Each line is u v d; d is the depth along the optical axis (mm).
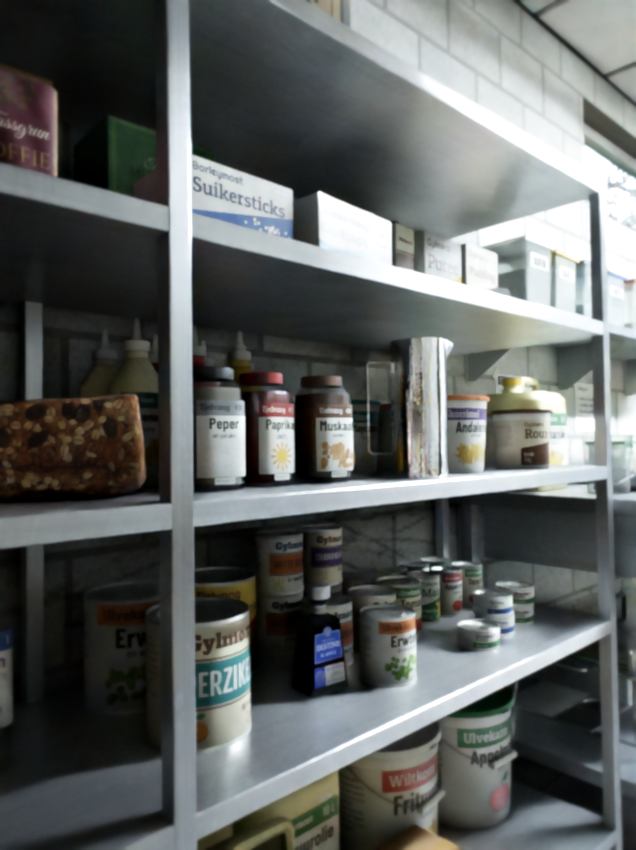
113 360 1097
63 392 1169
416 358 1132
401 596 1374
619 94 2909
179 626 734
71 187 664
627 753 1693
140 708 1032
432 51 1956
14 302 1093
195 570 1282
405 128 1208
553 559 1748
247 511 805
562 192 1534
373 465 1373
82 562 1182
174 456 736
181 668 734
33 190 638
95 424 763
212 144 1261
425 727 1429
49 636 1137
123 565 1236
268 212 983
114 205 695
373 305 1159
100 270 901
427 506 1882
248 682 959
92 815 746
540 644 1341
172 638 729
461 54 2061
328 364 1623
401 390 1145
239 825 1159
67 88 1057
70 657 1164
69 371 1175
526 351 2288
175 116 749
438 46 1981
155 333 1297
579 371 2391
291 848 995
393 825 1320
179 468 740
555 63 2497
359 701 1061
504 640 1371
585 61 2684
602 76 2795
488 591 1475
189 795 737
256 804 802
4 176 620
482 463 1302
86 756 887
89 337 1204
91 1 851
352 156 1323
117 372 997
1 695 842
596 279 1536
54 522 643
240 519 797
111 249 804
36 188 640
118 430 770
